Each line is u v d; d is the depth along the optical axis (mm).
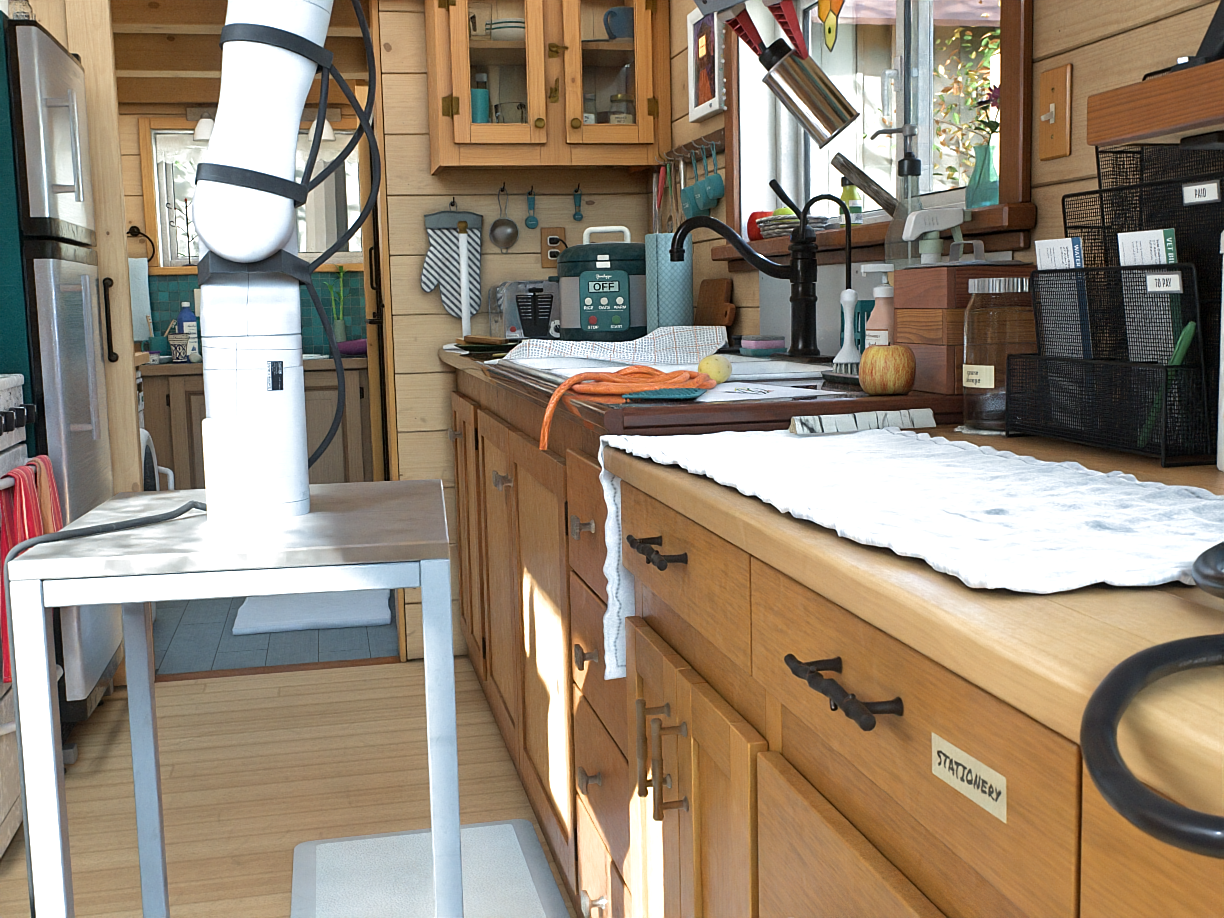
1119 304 1372
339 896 2351
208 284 1270
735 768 1147
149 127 5503
